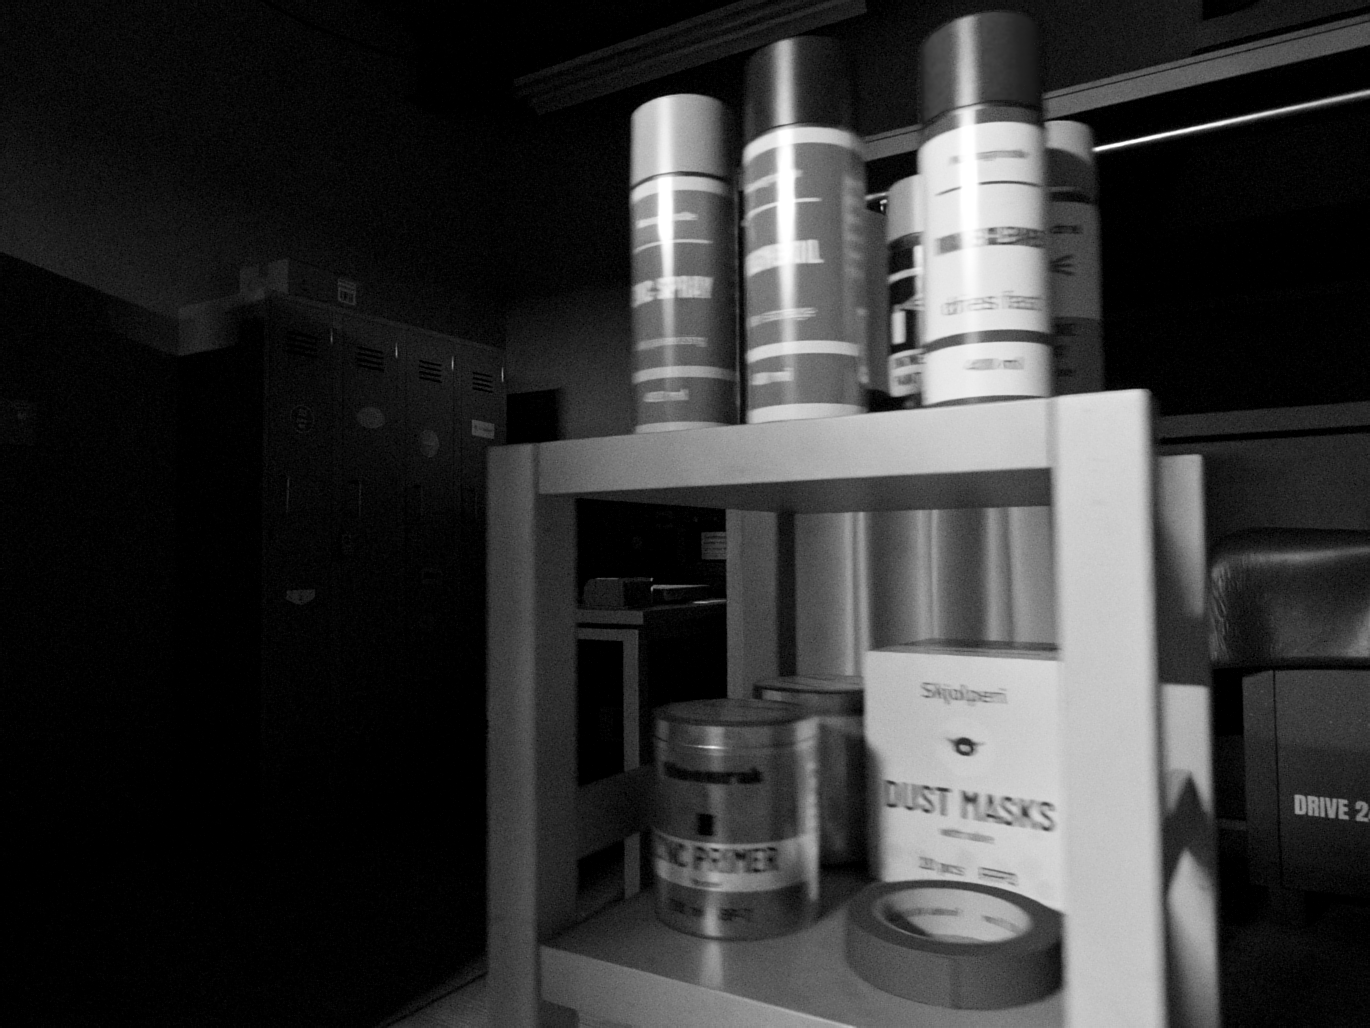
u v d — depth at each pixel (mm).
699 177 571
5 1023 1969
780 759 551
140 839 3258
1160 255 2777
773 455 472
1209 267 2898
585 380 4750
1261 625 2427
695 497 585
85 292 3257
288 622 3313
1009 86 485
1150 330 3368
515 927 546
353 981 2150
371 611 3616
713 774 546
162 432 3468
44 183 3158
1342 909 2528
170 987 2128
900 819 635
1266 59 1626
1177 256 2787
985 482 482
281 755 3276
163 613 3453
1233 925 2426
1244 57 1643
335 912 2570
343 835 3284
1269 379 3178
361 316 3616
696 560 3790
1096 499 393
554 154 4895
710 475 490
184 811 3420
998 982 457
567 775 567
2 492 3029
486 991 2094
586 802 601
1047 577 1764
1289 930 2391
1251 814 2464
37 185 3140
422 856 3045
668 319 568
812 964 510
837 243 506
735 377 584
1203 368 3279
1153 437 406
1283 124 1929
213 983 2146
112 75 3354
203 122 3636
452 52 4440
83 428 3239
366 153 4288
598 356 4713
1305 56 1597
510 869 549
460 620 4005
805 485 492
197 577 3420
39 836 3091
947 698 619
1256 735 2464
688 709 599
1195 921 643
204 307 3445
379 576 3652
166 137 3512
